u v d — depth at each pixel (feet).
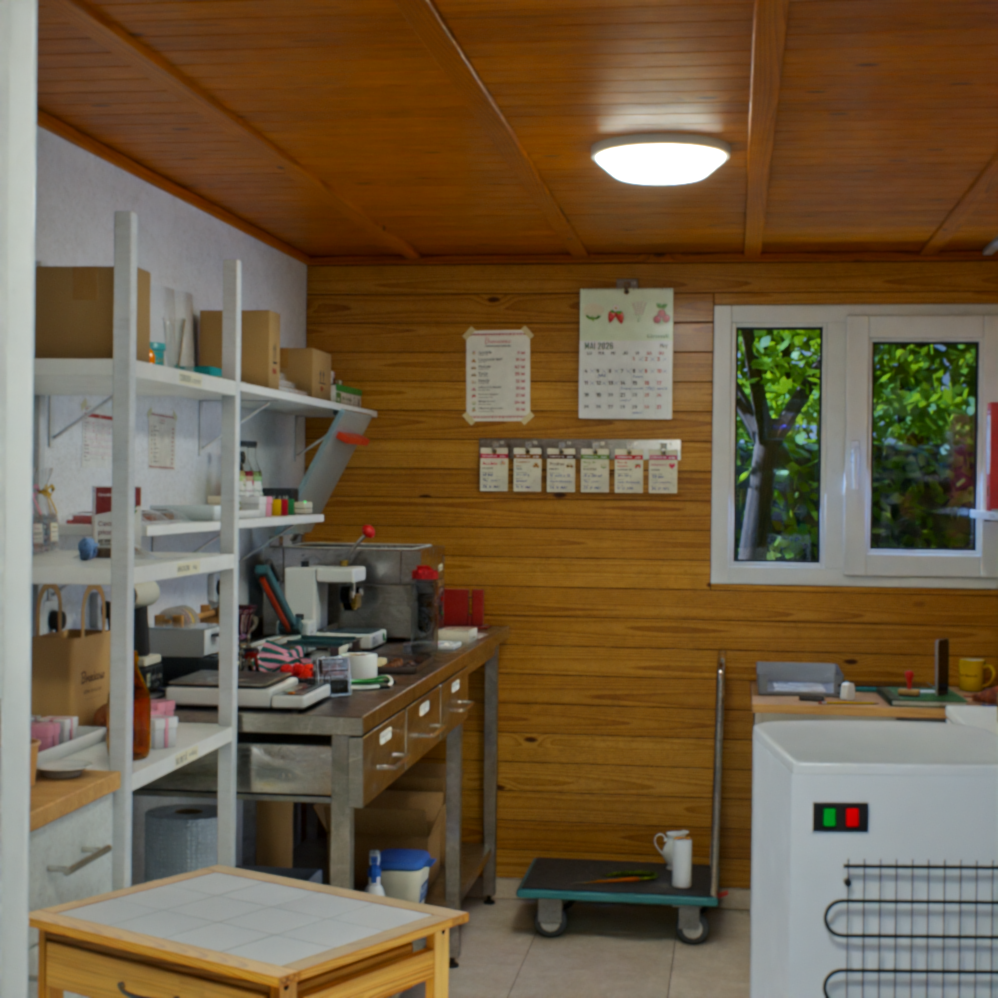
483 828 17.834
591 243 17.161
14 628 5.652
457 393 18.135
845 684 16.161
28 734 5.658
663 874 17.123
